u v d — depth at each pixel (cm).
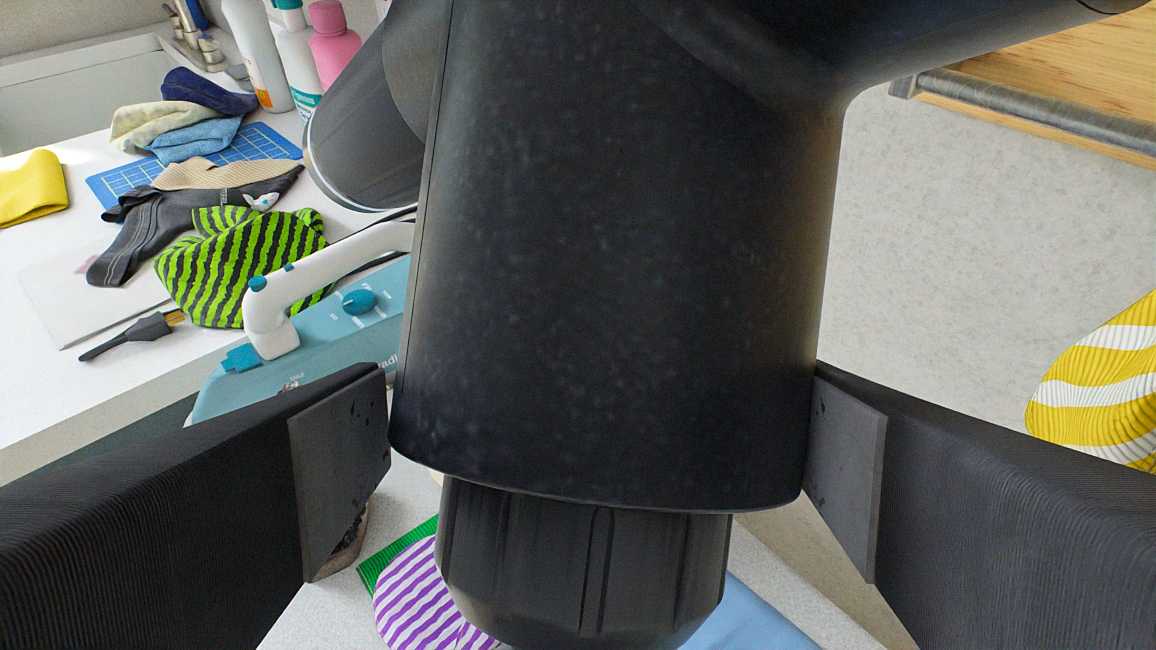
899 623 59.5
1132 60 27.1
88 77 142.5
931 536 5.9
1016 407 40.4
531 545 7.9
